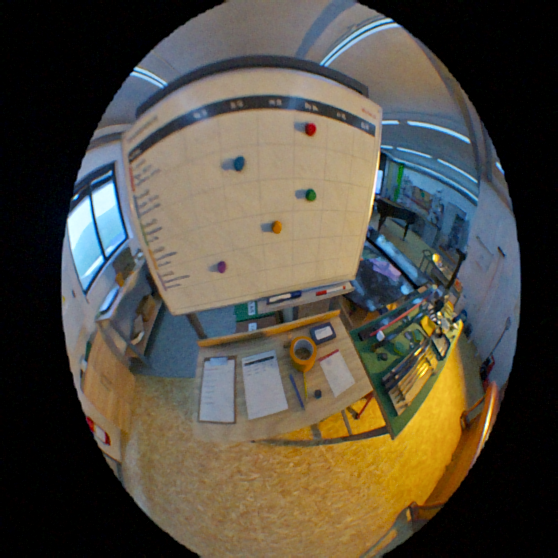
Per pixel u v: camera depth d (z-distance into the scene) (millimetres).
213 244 338
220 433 320
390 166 5450
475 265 1037
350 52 512
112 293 663
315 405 411
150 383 958
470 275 1210
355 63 683
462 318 1385
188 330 1603
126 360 880
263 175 289
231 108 181
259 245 383
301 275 482
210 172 245
